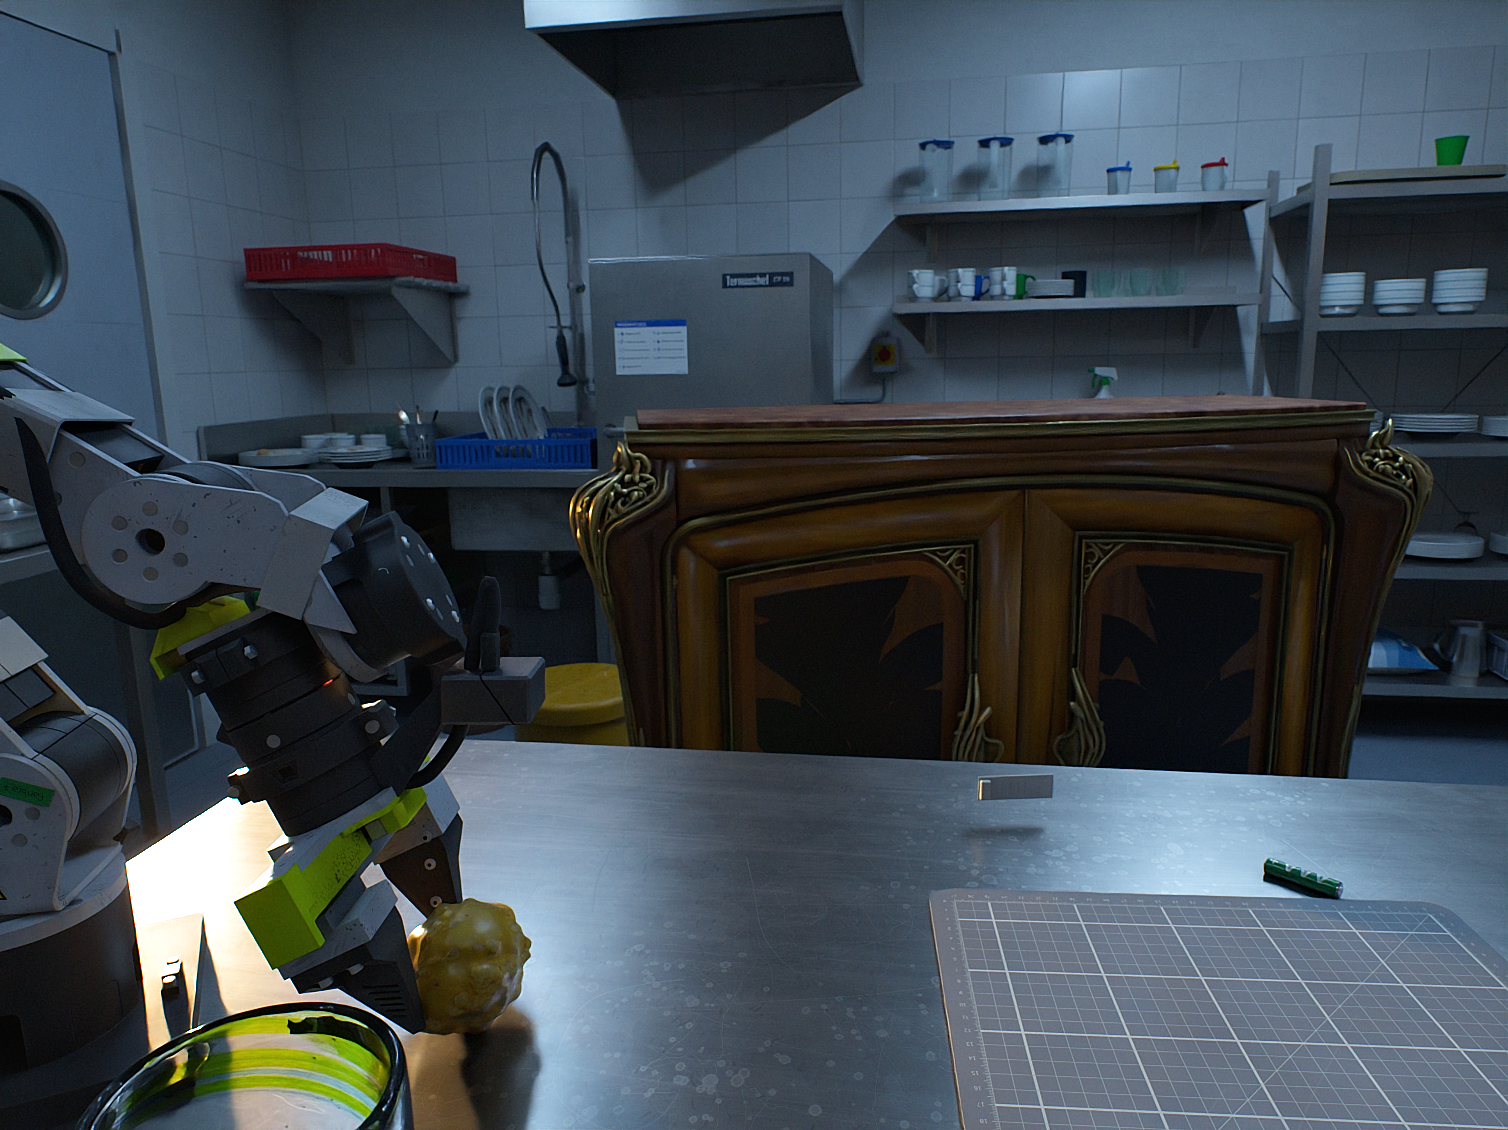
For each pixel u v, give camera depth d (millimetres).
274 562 441
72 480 429
